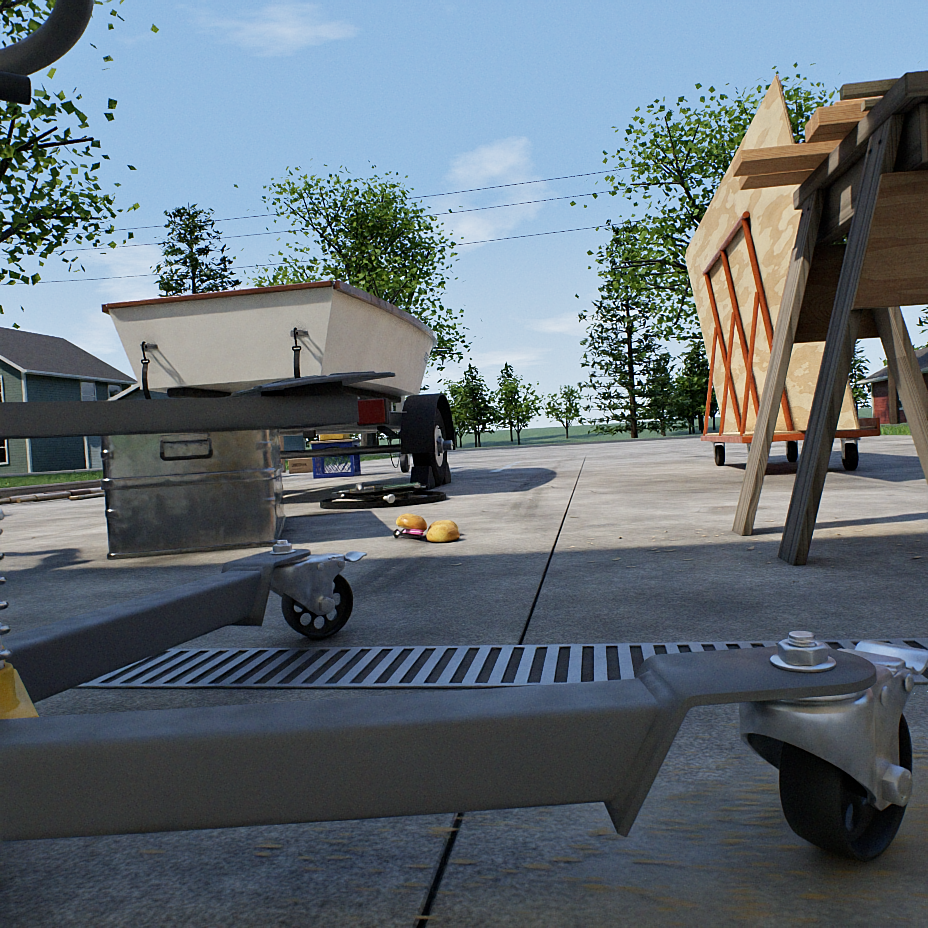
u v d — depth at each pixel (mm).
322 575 873
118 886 389
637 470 4307
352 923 348
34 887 391
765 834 401
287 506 3085
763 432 1501
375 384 3608
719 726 554
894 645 417
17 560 1799
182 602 670
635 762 333
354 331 3182
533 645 793
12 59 498
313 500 3363
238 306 3003
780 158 1393
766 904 343
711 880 365
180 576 1414
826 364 1198
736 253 3568
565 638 824
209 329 3039
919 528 1463
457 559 1427
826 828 354
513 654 773
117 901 375
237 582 748
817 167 1446
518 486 3500
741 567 1174
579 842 407
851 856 357
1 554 400
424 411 3693
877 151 1155
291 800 330
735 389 4308
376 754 331
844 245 1546
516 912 350
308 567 861
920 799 428
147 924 355
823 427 1152
